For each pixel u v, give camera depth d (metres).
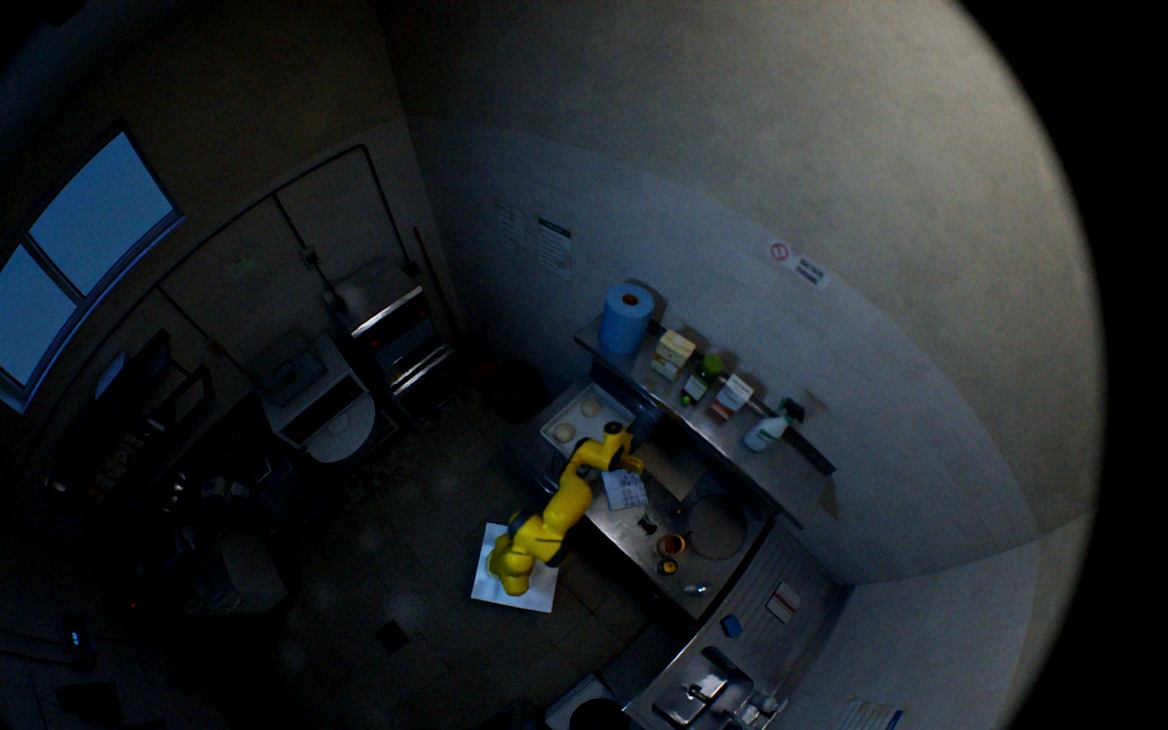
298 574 2.279
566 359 2.111
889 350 0.551
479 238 1.930
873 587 0.864
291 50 0.893
